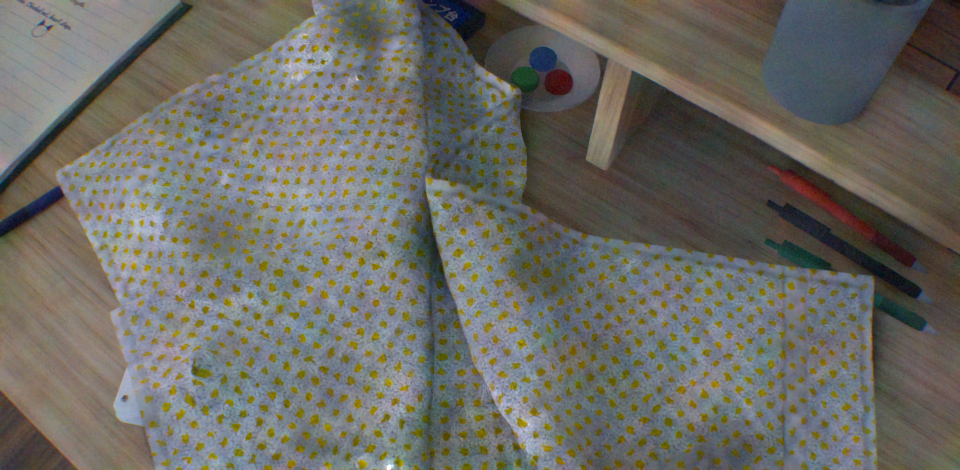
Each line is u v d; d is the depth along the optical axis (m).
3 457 1.171
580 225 0.558
